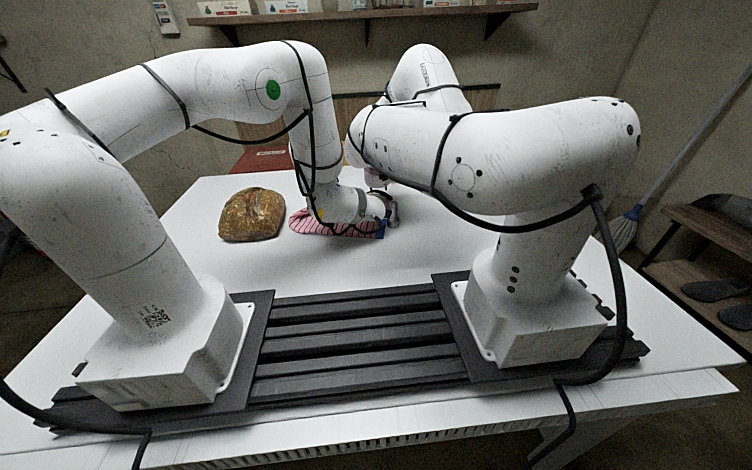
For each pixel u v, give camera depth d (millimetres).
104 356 276
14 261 1708
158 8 1160
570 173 185
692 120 1275
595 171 198
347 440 313
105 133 291
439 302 417
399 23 1307
